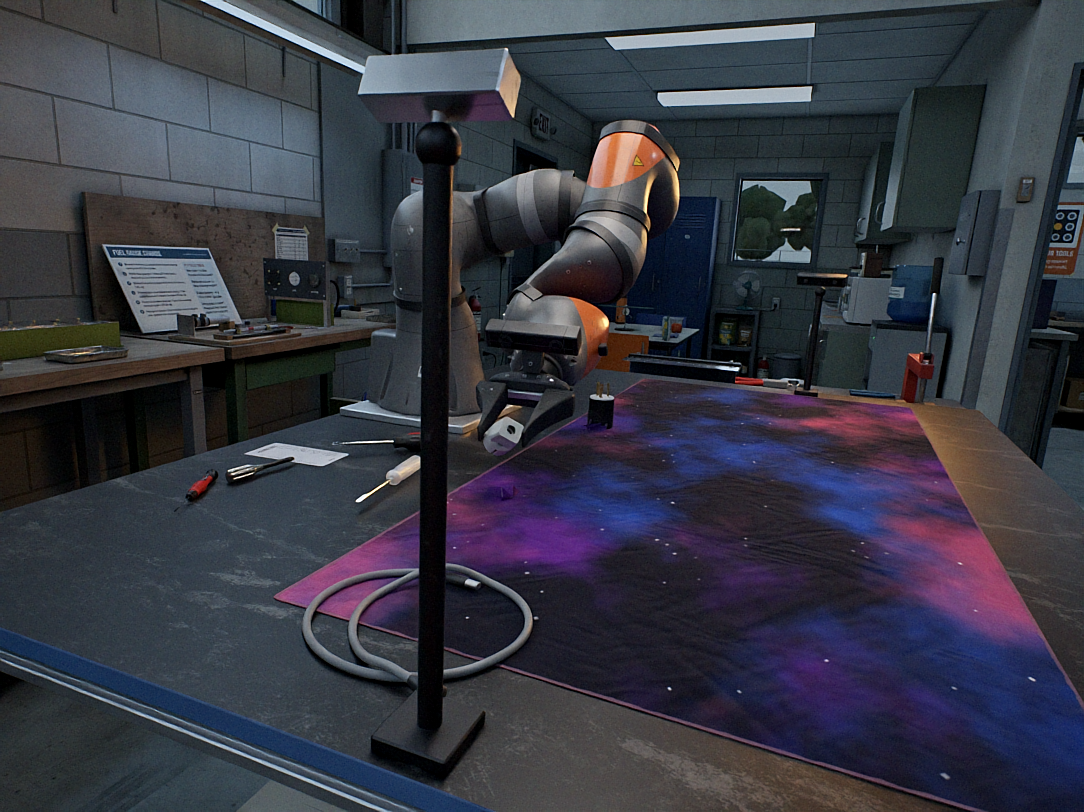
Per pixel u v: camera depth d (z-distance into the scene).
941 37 4.200
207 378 2.331
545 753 0.486
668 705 0.542
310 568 0.744
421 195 1.337
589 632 0.641
